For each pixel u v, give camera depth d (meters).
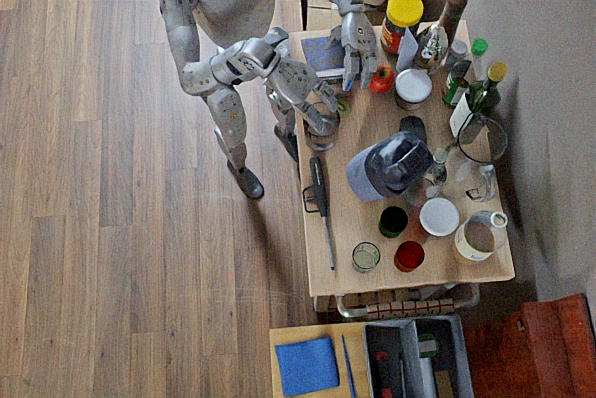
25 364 2.067
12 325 2.109
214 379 2.049
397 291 1.963
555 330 1.146
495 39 1.460
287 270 2.169
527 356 1.296
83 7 2.536
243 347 2.083
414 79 1.354
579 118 1.071
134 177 2.287
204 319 2.114
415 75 1.358
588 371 1.063
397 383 1.277
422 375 1.111
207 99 1.629
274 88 1.123
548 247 1.246
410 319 1.226
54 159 2.312
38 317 2.118
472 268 1.279
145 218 2.235
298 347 1.298
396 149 1.067
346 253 1.291
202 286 2.152
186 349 2.081
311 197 1.315
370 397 1.249
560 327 1.149
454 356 1.272
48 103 2.390
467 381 1.200
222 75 1.162
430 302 1.323
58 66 2.444
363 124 1.389
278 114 2.074
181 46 1.214
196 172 2.293
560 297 1.207
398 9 1.312
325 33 1.469
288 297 2.138
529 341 1.142
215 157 2.313
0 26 2.507
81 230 2.220
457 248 1.235
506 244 1.296
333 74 1.320
